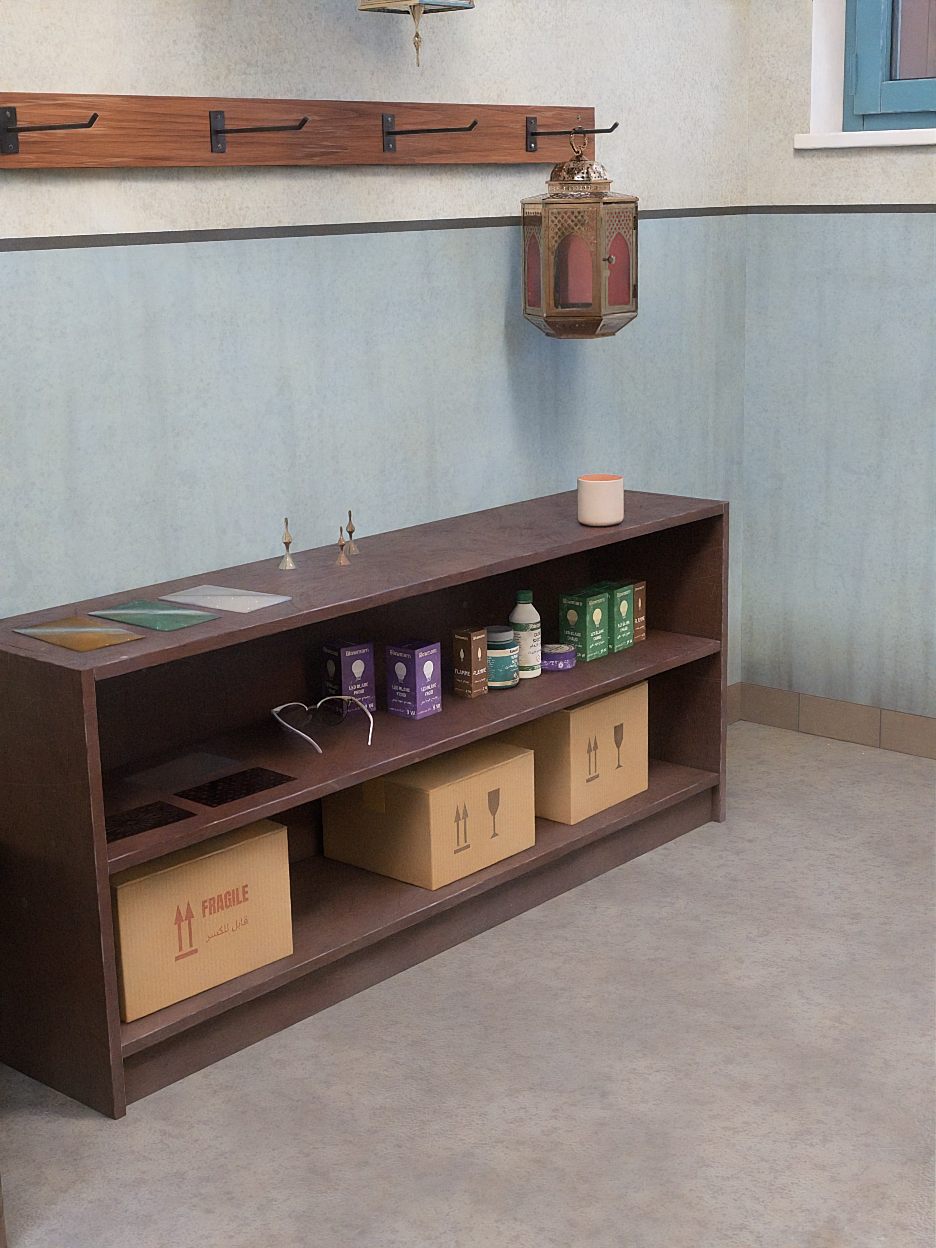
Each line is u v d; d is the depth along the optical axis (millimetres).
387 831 2918
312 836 3041
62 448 2588
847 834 3364
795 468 3869
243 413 2838
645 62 3489
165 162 2625
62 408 2578
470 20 3103
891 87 3666
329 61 2871
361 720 2903
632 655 3261
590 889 3131
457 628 3022
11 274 2483
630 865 3236
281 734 2838
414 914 2796
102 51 2545
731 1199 2171
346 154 2894
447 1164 2263
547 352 3387
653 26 3492
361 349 3015
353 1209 2169
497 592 3321
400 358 3089
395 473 3120
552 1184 2213
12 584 2556
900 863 3216
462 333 3200
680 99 3592
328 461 2994
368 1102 2421
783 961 2826
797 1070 2481
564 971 2808
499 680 3052
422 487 3177
